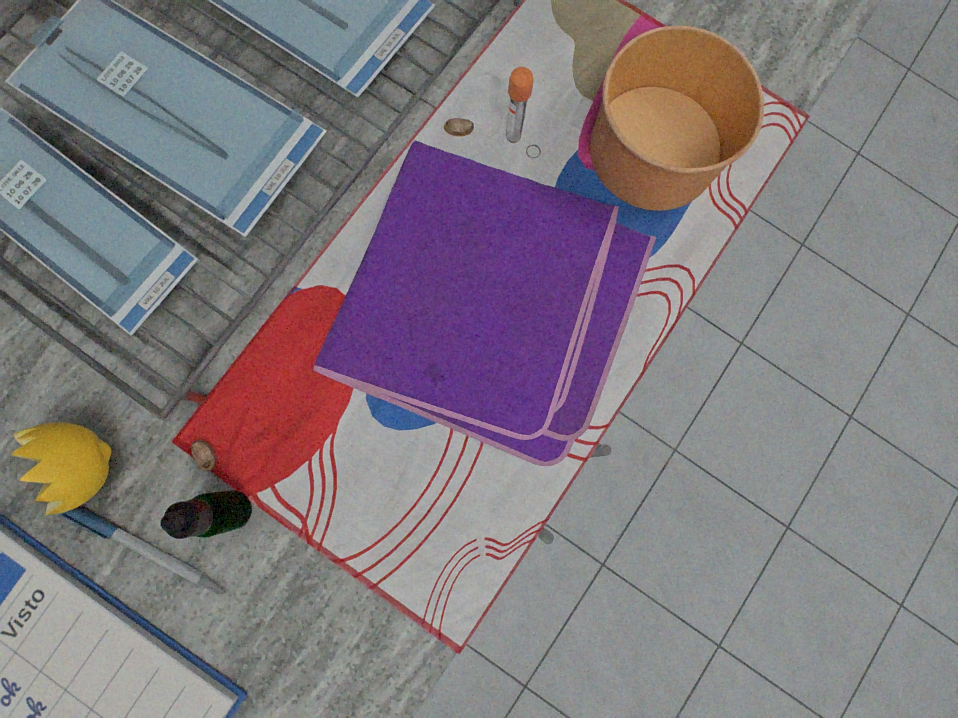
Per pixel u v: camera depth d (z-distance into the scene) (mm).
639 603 1295
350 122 493
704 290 1424
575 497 1331
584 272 471
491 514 441
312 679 418
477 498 443
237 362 455
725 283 1429
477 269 469
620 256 477
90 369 451
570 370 458
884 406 1389
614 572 1305
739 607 1300
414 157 481
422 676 421
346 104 455
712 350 1399
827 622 1300
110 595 422
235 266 469
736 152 446
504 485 445
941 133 1519
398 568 432
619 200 487
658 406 1372
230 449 443
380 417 451
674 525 1327
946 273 1452
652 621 1290
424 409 452
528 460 447
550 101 501
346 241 474
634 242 477
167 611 423
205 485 439
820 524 1337
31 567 413
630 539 1318
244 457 443
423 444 448
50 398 446
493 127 495
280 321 461
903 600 1313
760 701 1267
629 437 1358
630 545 1316
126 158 441
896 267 1450
